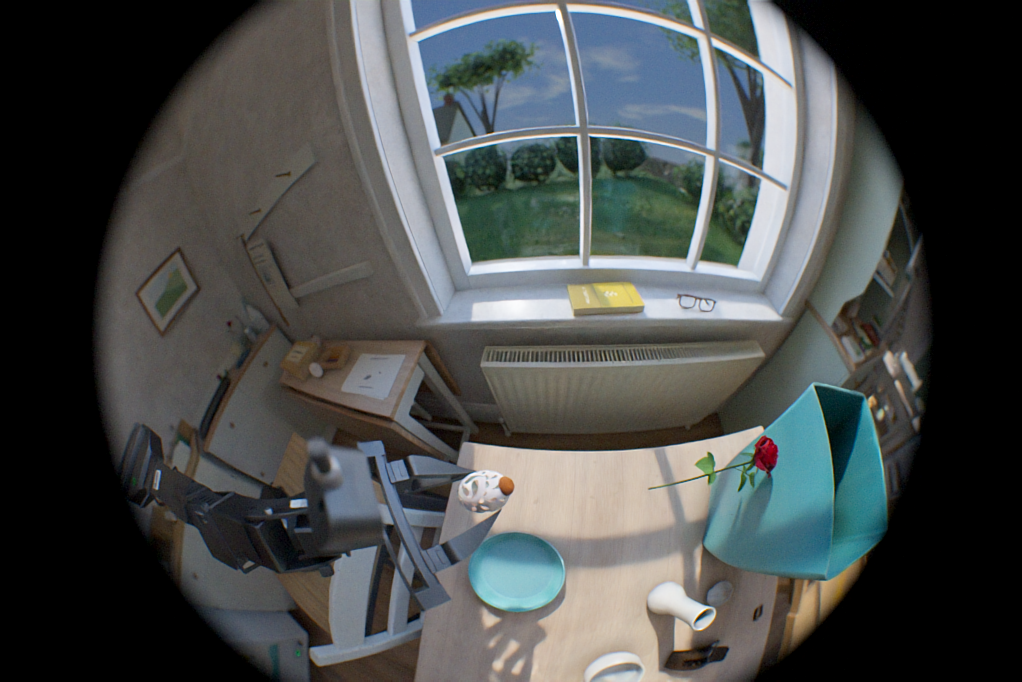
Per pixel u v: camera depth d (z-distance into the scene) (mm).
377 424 464
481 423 1174
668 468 280
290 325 813
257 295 664
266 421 652
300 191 325
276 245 447
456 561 96
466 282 660
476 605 161
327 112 189
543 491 304
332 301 634
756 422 565
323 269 528
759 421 545
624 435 986
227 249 418
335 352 657
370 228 428
